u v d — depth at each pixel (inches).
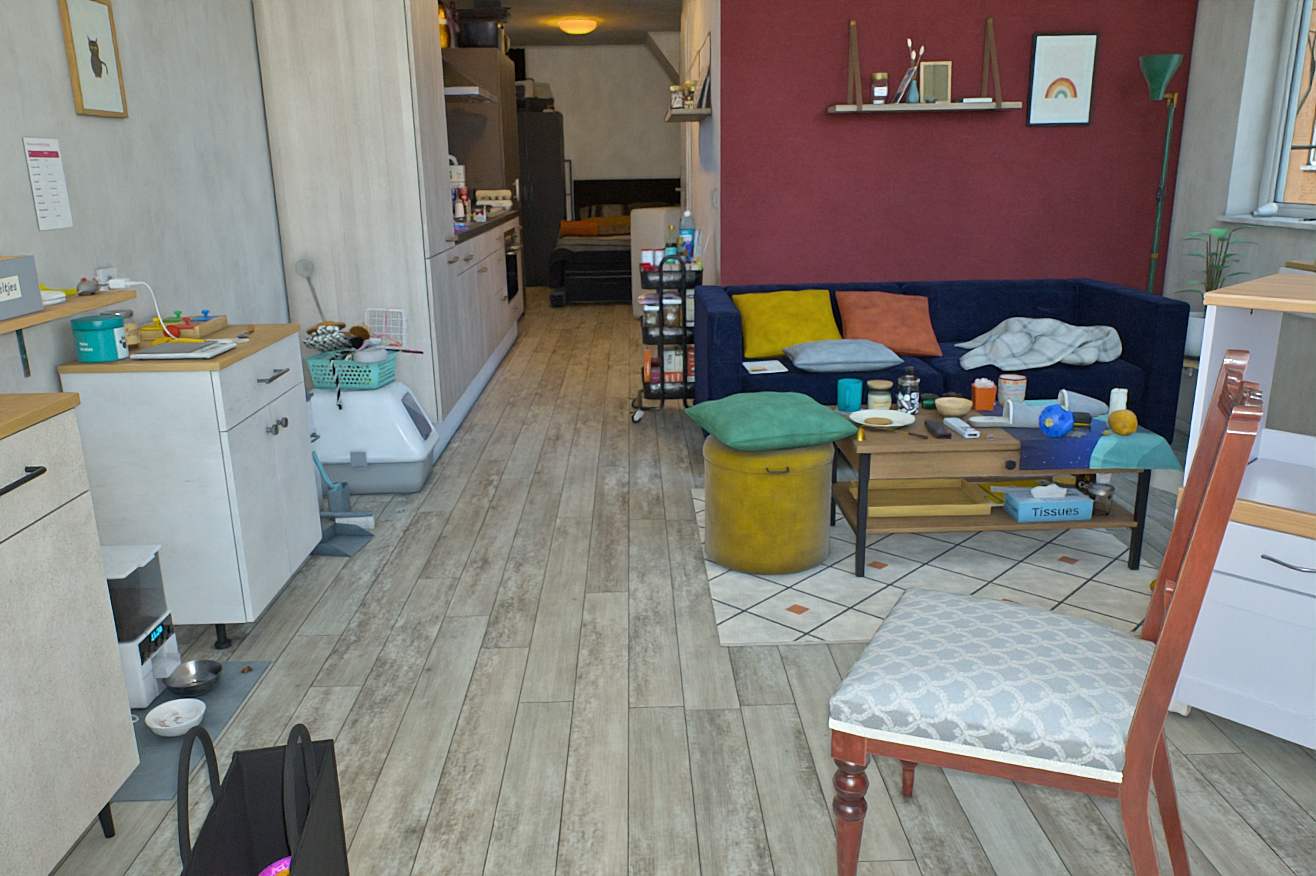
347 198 153.12
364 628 107.47
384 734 87.27
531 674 97.10
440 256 164.77
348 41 146.98
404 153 151.51
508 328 252.07
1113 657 60.09
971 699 56.83
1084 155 176.91
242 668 98.40
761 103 173.19
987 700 56.57
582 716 89.53
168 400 94.80
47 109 93.77
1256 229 156.01
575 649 101.95
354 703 92.51
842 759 59.76
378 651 102.29
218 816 56.68
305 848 53.81
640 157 417.15
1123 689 56.81
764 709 90.14
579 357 256.84
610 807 76.78
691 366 186.88
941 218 179.33
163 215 116.54
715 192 184.16
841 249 180.42
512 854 71.75
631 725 87.95
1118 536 129.53
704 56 205.65
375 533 135.44
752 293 170.96
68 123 97.23
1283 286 80.30
